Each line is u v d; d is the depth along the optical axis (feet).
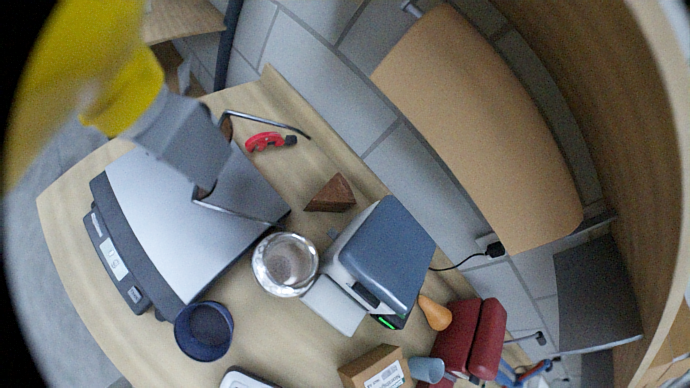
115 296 0.487
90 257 0.438
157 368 0.484
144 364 0.445
